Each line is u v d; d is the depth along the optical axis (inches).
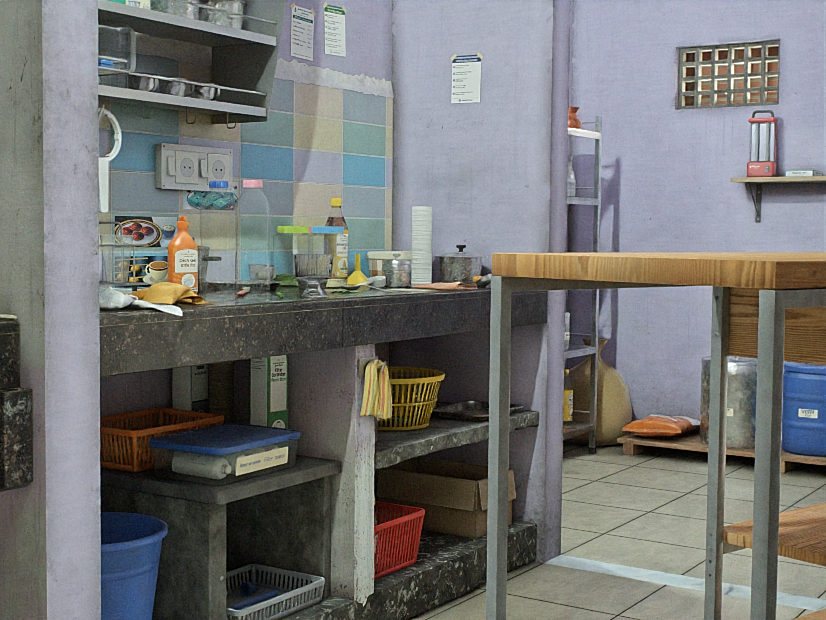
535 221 146.49
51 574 81.28
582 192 241.73
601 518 171.52
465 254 144.97
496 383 72.80
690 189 229.48
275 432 112.34
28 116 79.93
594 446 222.10
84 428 83.16
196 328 95.42
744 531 87.49
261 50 124.47
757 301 84.95
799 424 205.96
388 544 137.53
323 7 144.45
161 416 122.43
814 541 84.82
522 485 149.11
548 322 146.40
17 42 80.21
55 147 80.08
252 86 125.34
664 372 233.95
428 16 153.56
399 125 156.66
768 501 58.40
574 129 209.75
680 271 62.04
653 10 231.95
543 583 139.26
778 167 220.26
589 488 191.75
